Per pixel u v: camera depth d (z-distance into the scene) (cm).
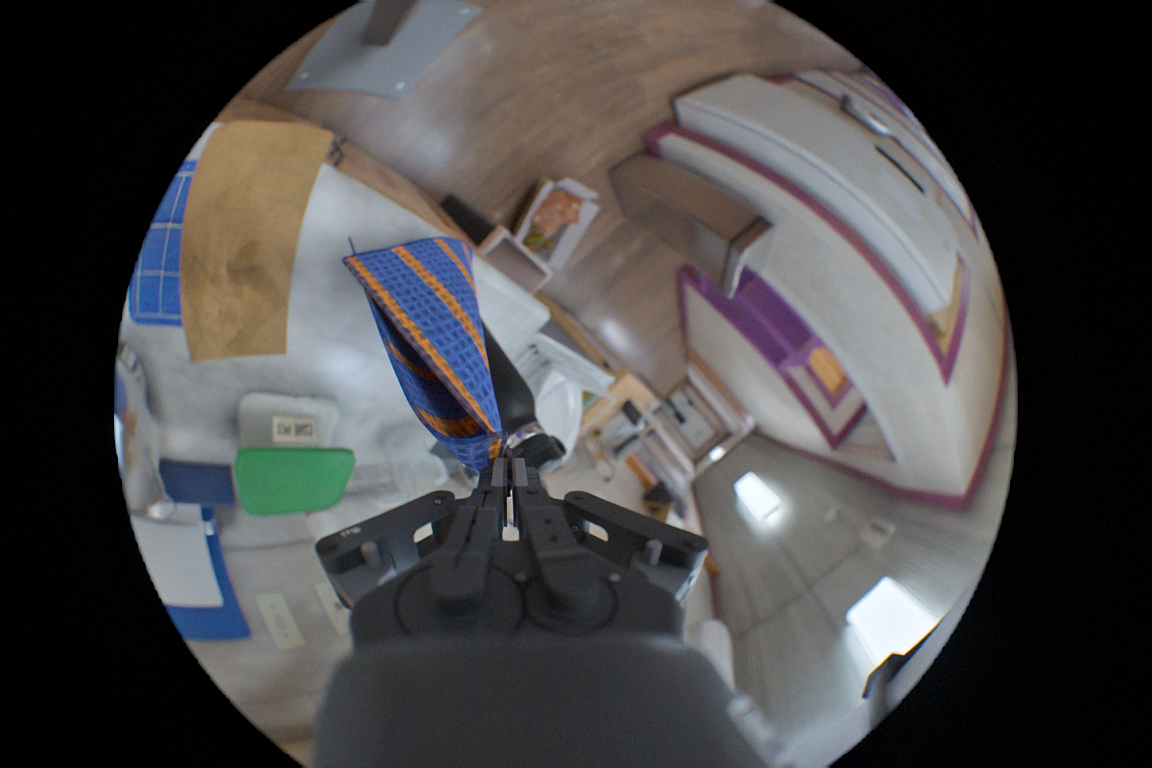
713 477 477.6
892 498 91.8
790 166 67.7
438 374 15.1
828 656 46.2
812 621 80.2
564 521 8.2
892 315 53.1
